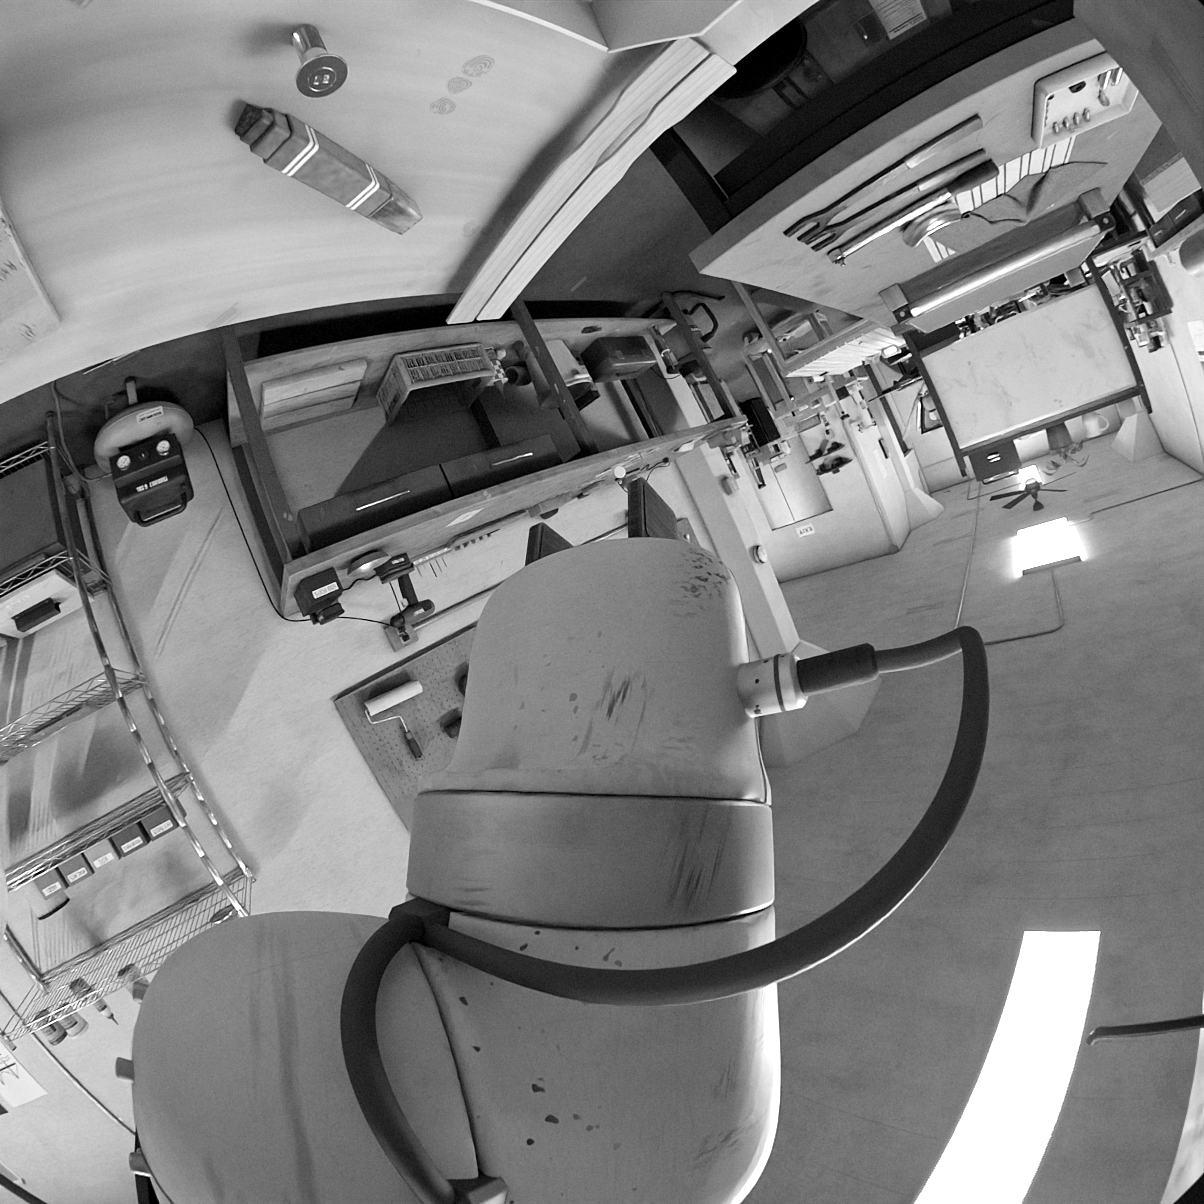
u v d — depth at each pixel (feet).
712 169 4.712
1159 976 1.460
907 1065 2.701
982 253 2.807
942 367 4.913
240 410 3.677
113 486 4.230
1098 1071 1.211
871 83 1.199
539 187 0.853
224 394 4.839
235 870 4.308
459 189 0.836
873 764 7.980
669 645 0.294
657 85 0.615
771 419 27.045
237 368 3.647
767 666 0.289
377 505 4.330
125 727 3.922
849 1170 1.890
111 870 3.329
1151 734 3.908
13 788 2.750
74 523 3.538
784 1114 2.852
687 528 10.111
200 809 4.265
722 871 0.221
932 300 3.031
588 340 7.644
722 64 0.575
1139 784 3.512
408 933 0.183
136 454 3.454
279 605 5.416
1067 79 0.527
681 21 0.382
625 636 0.300
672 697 0.277
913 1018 3.197
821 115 1.450
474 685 0.359
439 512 4.561
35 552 2.737
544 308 7.130
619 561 0.331
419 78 0.498
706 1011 0.179
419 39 0.415
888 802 6.821
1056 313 3.491
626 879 0.205
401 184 0.743
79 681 3.648
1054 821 4.232
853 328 6.830
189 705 4.486
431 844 0.244
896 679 10.258
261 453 3.721
